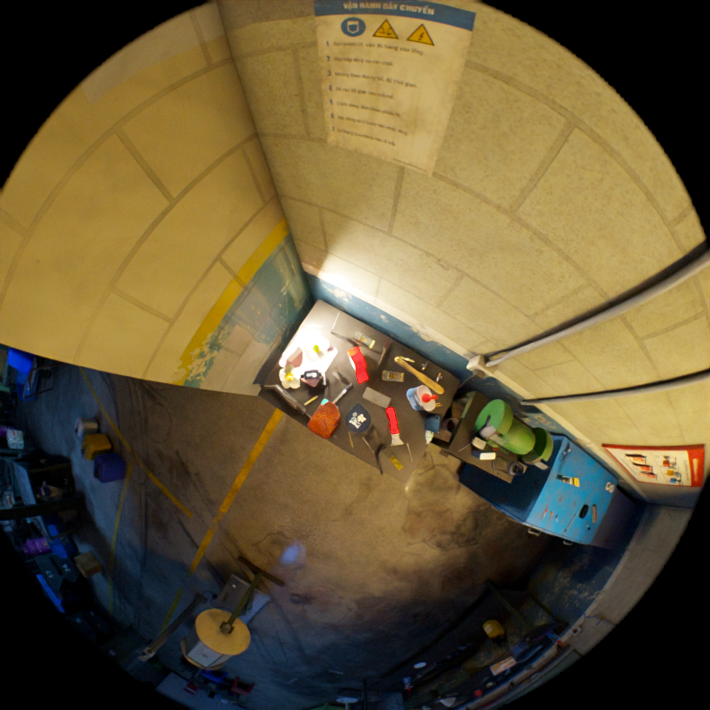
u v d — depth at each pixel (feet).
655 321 0.518
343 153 1.079
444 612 4.257
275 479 5.515
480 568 4.607
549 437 2.247
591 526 2.139
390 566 4.860
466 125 0.590
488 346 2.185
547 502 2.429
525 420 3.289
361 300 3.032
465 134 0.636
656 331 0.539
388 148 0.919
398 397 3.292
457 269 1.533
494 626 3.035
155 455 5.663
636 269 0.486
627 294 0.626
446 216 1.167
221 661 1.814
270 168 1.446
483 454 2.635
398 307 2.637
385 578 4.766
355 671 3.515
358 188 1.318
